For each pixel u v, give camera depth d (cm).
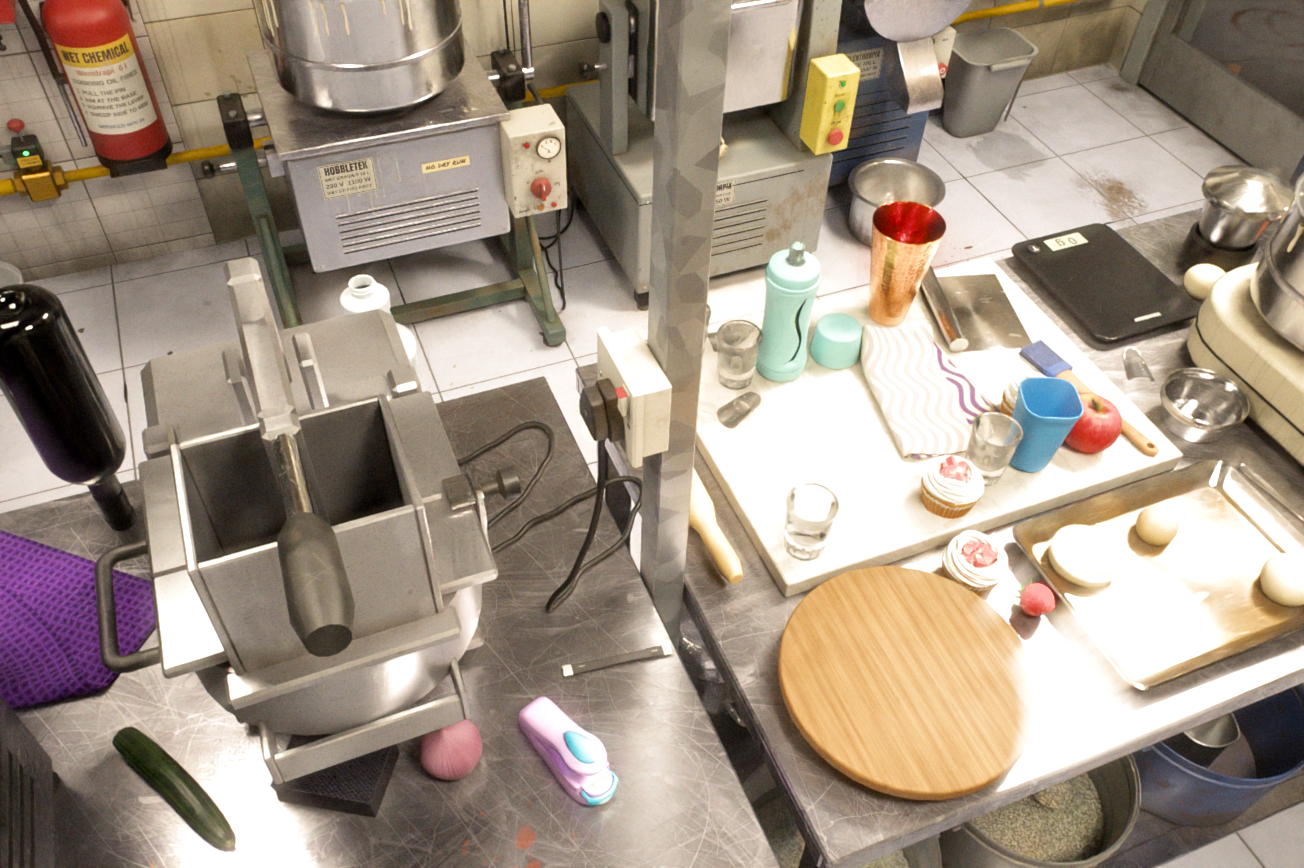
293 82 213.5
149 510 83.9
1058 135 339.8
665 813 99.3
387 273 284.2
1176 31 343.1
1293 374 127.5
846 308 144.8
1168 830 171.5
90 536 118.6
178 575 79.9
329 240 229.5
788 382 134.8
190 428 89.9
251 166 229.9
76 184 264.8
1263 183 148.8
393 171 224.0
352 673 76.7
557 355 264.8
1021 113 348.1
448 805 99.2
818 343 135.7
